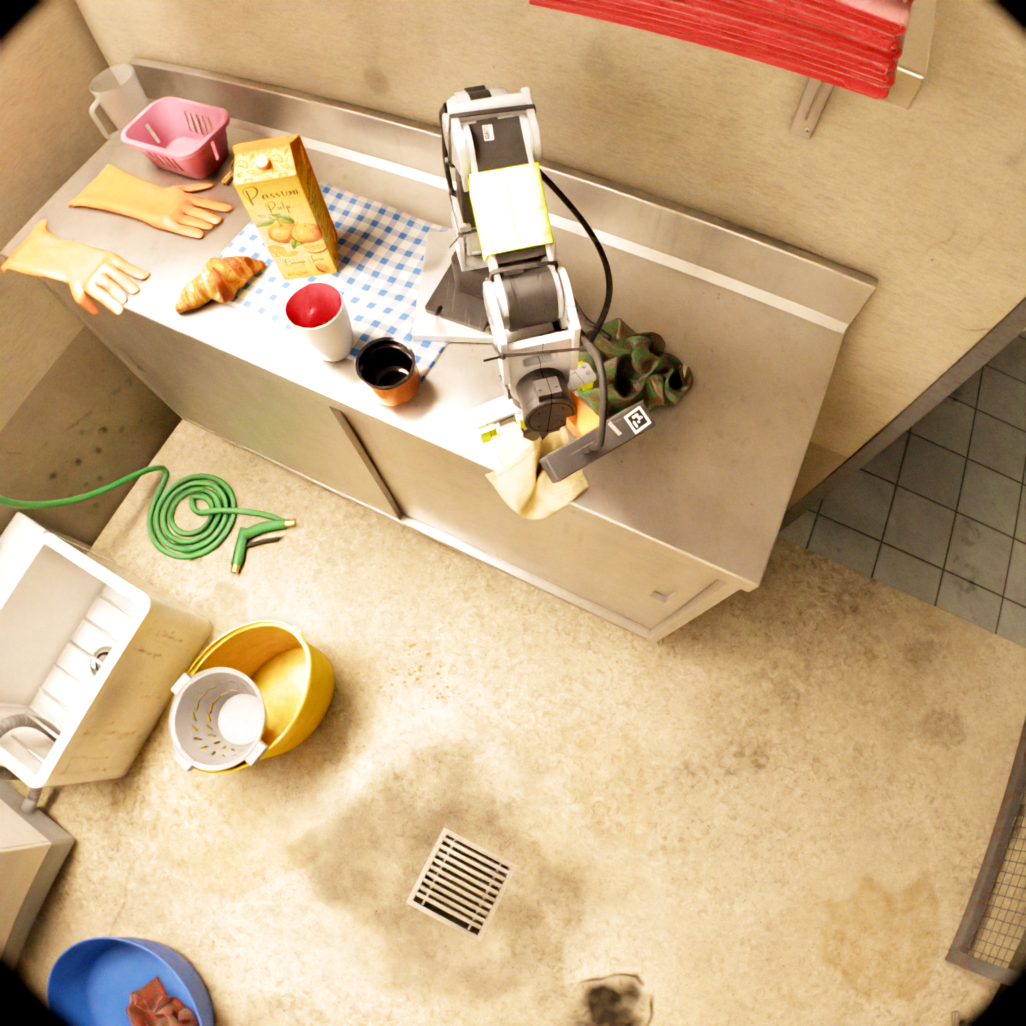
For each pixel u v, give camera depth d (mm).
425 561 1678
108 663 1271
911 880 1358
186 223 1007
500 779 1474
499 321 569
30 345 1271
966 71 540
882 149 667
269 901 1372
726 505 813
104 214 1038
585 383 741
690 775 1469
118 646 1285
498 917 1360
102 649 1566
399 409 873
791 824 1420
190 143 1097
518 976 1311
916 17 375
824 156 712
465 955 1329
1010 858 1280
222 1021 1264
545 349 597
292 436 1294
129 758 1460
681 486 824
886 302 859
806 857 1390
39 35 940
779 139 722
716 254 909
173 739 1244
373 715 1532
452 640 1599
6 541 1377
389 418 868
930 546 1670
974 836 1386
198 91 1072
